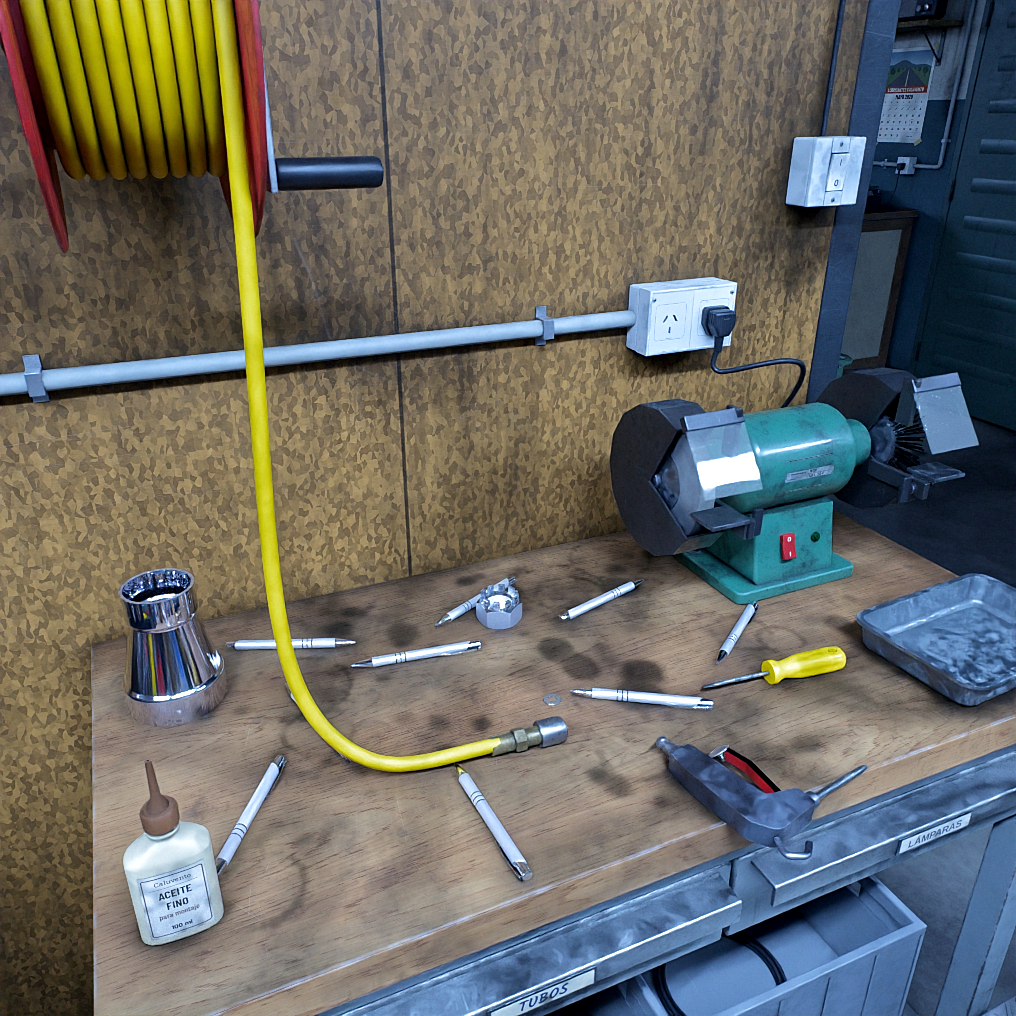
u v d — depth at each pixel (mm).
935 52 4193
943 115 4211
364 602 1026
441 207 921
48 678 948
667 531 958
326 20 810
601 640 951
